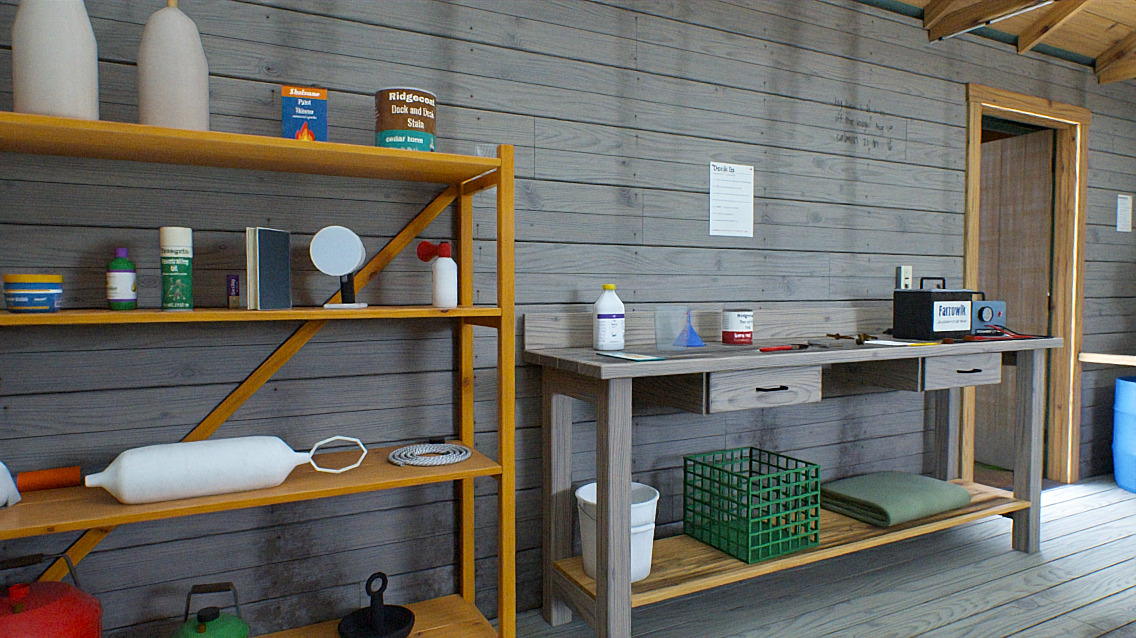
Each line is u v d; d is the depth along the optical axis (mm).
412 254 2129
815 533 2375
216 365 1890
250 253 1637
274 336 1955
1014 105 3514
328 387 2028
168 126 1609
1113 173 4019
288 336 1972
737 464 2768
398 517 2138
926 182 3246
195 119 1647
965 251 3387
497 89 2240
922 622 2279
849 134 2998
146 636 1835
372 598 1892
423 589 2183
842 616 2320
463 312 1806
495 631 2016
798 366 2190
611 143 2445
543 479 2281
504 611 1891
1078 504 3526
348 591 2075
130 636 1818
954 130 3329
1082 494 3697
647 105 2510
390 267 2100
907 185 3185
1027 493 2866
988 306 2939
